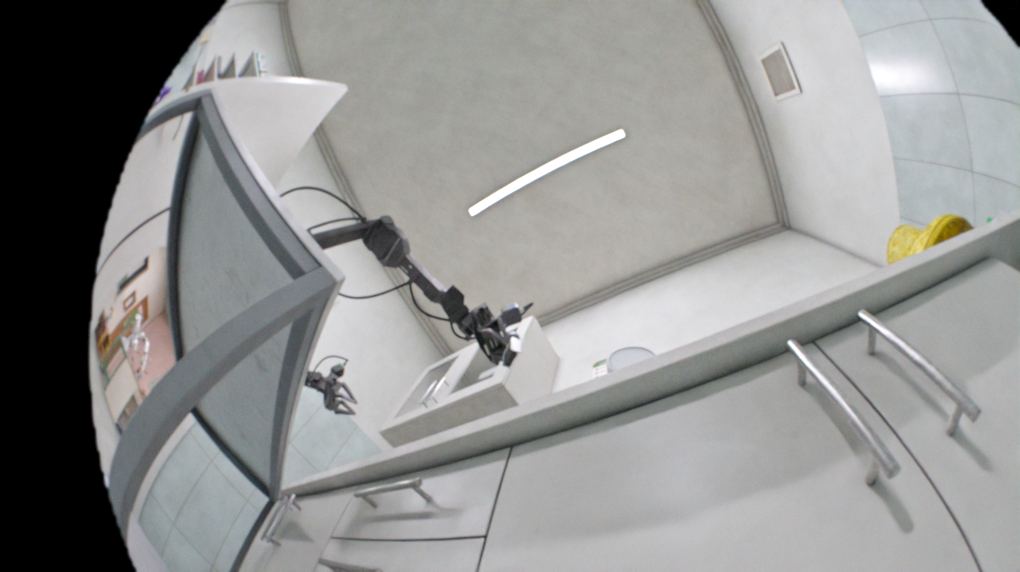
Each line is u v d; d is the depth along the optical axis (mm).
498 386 1132
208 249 195
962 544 91
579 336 1903
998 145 230
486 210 1951
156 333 1762
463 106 1553
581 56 1411
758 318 337
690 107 1579
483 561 267
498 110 1589
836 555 148
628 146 1737
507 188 1833
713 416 306
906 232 461
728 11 1035
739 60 1314
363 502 448
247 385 327
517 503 320
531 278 2224
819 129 1075
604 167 1813
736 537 197
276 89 495
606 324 1875
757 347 330
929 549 108
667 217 1982
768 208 1905
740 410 295
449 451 431
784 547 173
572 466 335
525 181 1813
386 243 617
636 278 2190
